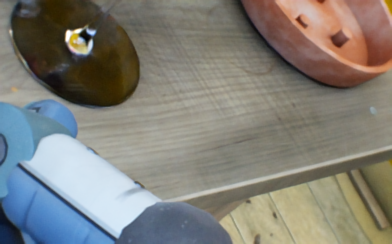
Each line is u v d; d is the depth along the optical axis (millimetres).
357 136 602
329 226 1769
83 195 123
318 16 657
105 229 120
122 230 120
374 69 601
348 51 654
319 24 649
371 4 685
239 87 548
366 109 632
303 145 554
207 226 121
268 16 582
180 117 495
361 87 647
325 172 582
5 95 421
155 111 484
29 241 179
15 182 126
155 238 117
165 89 501
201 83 526
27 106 188
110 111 462
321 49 574
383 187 1890
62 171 126
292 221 1696
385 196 1888
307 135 564
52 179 125
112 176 127
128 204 123
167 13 546
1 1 458
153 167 457
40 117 137
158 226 118
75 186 124
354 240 1787
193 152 484
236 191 502
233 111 529
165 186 454
